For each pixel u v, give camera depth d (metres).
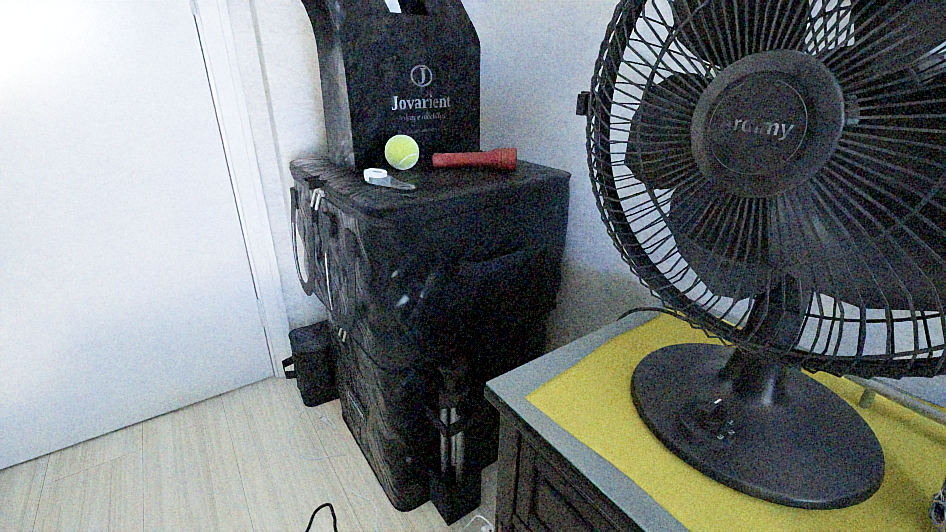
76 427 1.112
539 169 0.875
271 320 1.293
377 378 0.840
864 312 0.260
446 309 0.753
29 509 0.967
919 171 0.257
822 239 0.313
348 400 1.107
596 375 0.540
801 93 0.254
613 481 0.404
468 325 0.806
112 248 1.025
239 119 1.068
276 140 1.104
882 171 0.268
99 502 0.984
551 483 0.506
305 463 1.086
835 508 0.371
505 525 0.607
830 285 0.307
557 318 1.054
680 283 0.762
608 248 0.875
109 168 0.971
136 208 1.024
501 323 0.862
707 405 0.419
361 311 0.734
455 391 0.836
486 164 0.841
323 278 0.905
